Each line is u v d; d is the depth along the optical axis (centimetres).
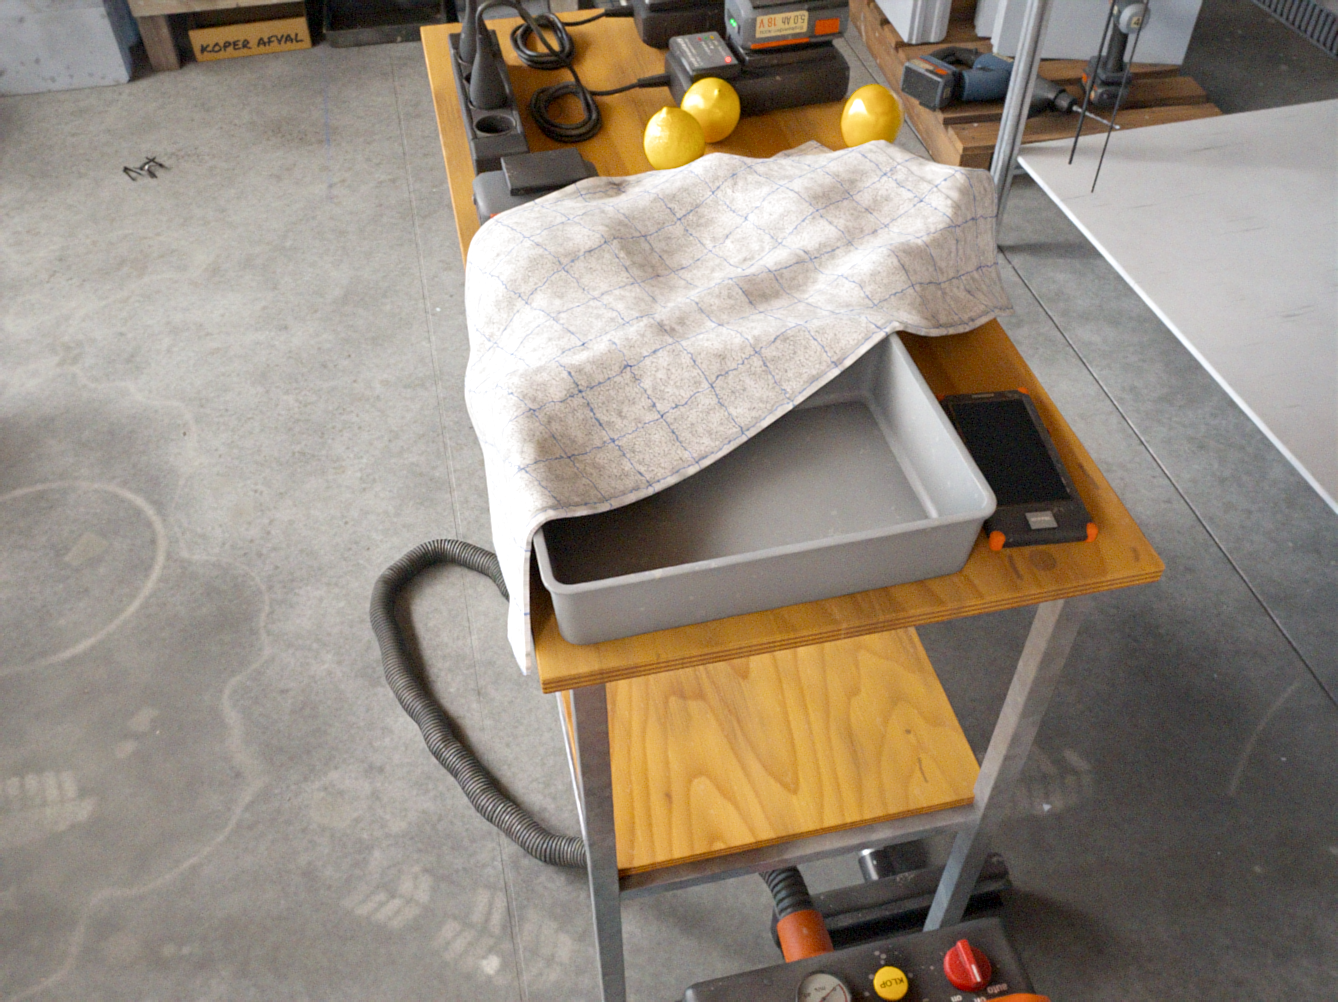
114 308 238.9
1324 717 169.5
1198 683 173.7
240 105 296.9
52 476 205.6
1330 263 207.3
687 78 125.9
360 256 250.8
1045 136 260.2
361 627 182.1
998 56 271.1
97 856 156.1
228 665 177.3
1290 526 195.2
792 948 117.8
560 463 83.1
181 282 244.9
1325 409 180.9
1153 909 149.9
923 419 87.4
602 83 134.9
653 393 88.9
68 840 157.7
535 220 103.5
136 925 149.5
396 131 287.3
